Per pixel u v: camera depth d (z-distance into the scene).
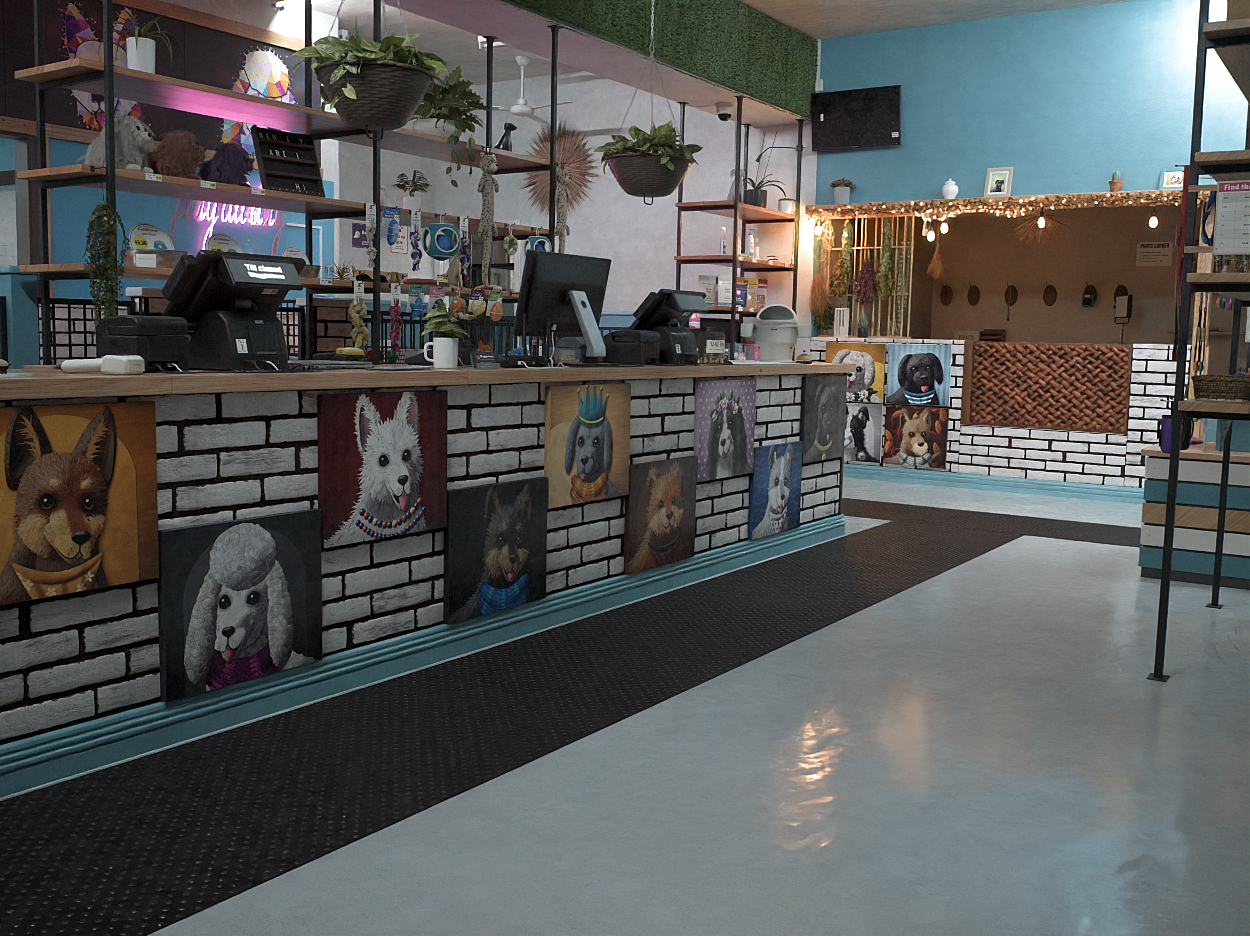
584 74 10.280
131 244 4.710
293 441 3.238
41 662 2.671
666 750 3.024
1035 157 8.213
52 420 2.624
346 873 2.292
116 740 2.831
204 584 2.997
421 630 3.713
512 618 4.074
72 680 2.738
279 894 2.199
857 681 3.675
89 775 2.750
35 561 2.616
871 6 8.108
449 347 3.886
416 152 6.176
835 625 4.396
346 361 3.742
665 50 7.282
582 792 2.732
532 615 4.155
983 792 2.779
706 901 2.212
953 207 8.393
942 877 2.330
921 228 10.879
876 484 8.791
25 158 6.834
